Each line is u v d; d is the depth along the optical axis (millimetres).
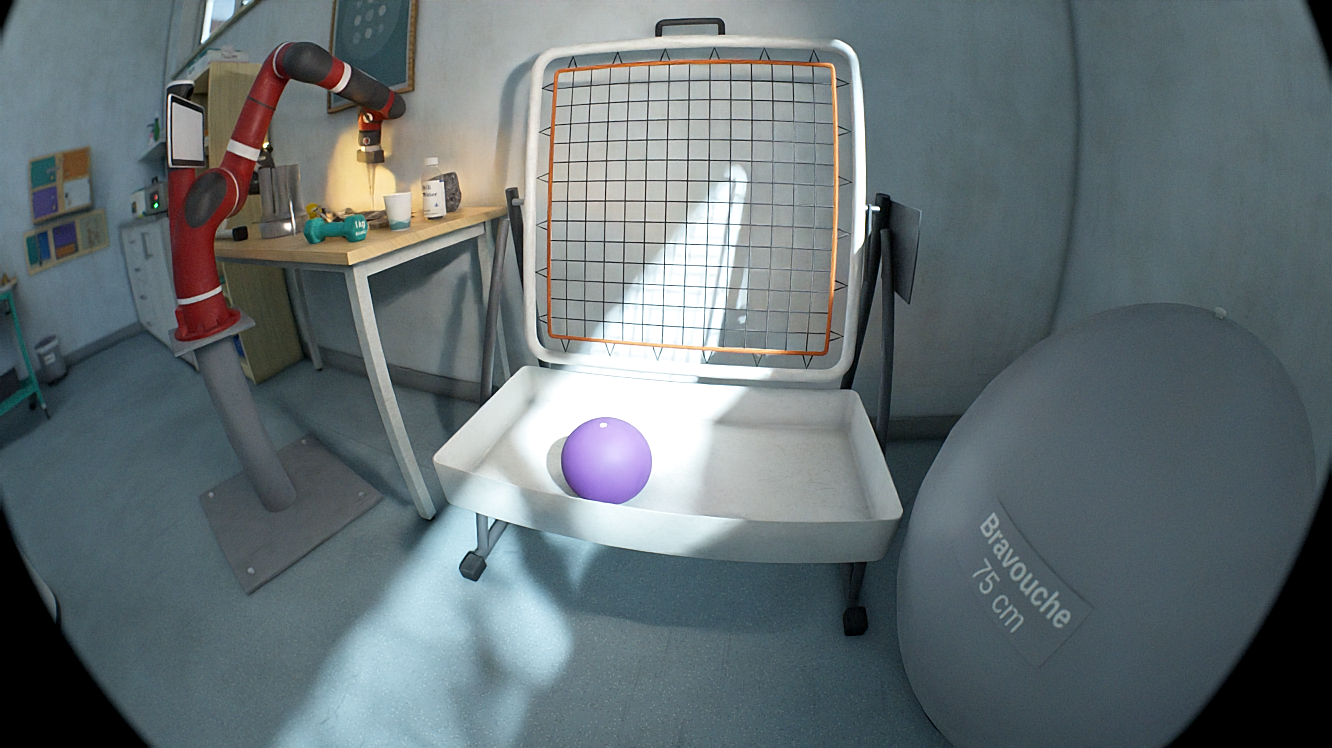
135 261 1359
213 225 618
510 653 572
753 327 1210
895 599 652
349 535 776
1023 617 201
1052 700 119
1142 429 198
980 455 382
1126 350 270
